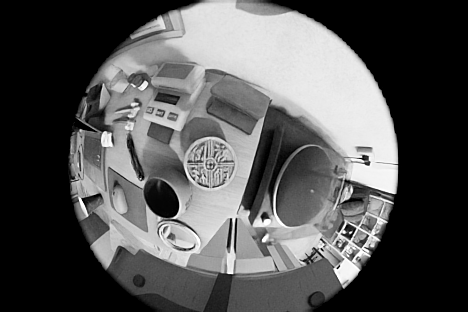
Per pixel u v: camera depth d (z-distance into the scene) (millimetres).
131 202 188
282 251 746
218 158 170
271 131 297
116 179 172
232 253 1127
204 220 223
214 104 180
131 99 154
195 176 169
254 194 316
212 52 128
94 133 117
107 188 168
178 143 194
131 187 184
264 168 309
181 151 197
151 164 190
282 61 115
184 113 164
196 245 220
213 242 56
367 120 89
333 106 152
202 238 230
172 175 156
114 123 152
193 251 223
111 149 161
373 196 557
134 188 186
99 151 137
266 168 279
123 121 146
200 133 198
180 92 153
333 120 201
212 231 230
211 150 167
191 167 170
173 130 183
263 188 264
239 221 78
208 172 175
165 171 154
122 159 174
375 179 285
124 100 148
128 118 162
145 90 159
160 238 205
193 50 119
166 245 211
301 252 1416
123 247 181
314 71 99
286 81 166
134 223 195
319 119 243
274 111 290
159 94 145
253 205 292
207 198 217
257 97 144
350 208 680
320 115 221
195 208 216
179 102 156
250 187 311
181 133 192
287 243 1239
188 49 114
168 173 153
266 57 119
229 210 227
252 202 319
